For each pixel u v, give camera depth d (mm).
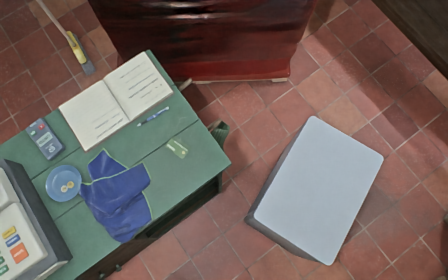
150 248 1990
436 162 2106
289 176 1455
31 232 988
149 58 1293
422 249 1970
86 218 1138
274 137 2162
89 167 1170
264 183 2084
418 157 2116
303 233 1391
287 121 2190
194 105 2228
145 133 1216
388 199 2049
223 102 2231
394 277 1931
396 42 2334
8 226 988
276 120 2193
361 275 1936
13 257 960
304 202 1425
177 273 1951
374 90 2240
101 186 1116
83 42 2364
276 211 1416
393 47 2324
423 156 2117
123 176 1160
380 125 2175
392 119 2185
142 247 1832
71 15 2424
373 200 2049
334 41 2342
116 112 1222
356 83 2255
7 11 2439
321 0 2432
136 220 1112
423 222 2011
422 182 2074
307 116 2198
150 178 1166
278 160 2028
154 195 1156
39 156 1198
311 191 1437
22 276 988
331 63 2297
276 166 1849
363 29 2364
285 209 1418
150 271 1956
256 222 1530
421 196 2052
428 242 1980
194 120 1227
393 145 2139
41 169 1185
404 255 1962
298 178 1452
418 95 2227
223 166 1180
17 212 999
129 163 1187
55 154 1179
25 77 2297
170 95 1251
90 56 2334
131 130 1220
